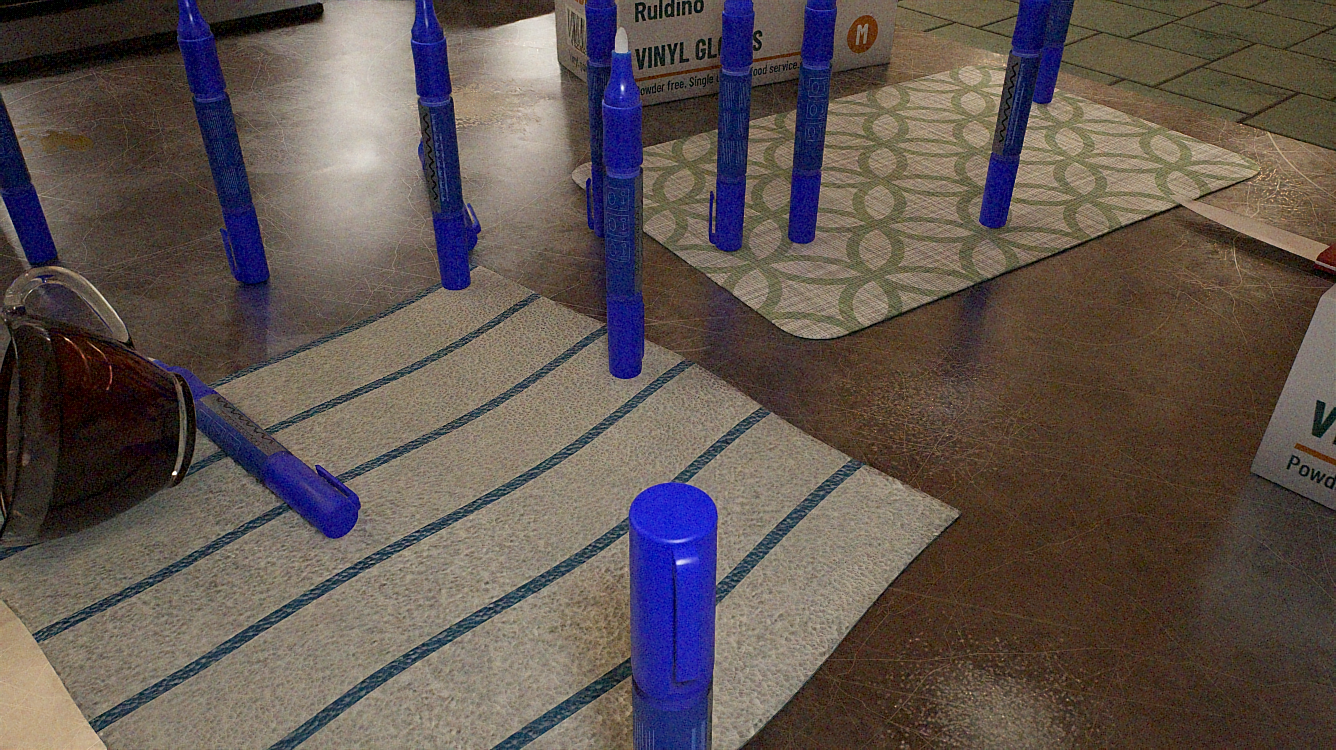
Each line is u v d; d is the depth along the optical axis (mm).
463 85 822
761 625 369
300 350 511
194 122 757
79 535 405
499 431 460
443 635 365
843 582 386
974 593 383
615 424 464
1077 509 421
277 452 423
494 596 380
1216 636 367
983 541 405
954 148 717
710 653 199
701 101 794
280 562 394
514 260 589
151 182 673
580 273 577
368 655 357
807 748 329
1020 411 474
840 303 548
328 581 386
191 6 488
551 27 946
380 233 616
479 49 895
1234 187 670
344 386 488
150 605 376
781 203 646
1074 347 517
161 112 773
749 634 366
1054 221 626
